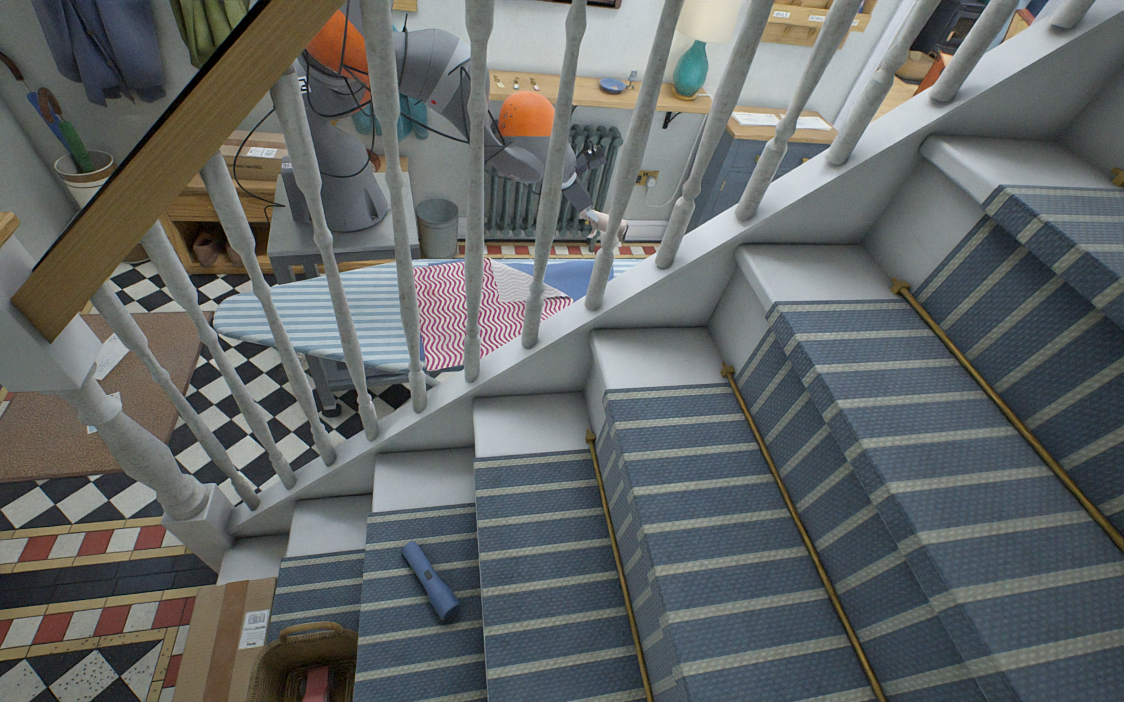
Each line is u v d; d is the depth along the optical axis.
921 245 0.816
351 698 1.059
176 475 1.177
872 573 0.643
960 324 0.752
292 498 1.324
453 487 1.187
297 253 1.373
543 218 0.790
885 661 0.628
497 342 1.184
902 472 0.604
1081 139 0.791
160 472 1.118
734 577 0.707
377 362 1.105
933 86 0.750
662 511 0.757
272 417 1.936
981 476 0.616
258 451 1.841
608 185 2.552
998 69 0.725
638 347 0.979
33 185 2.106
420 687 0.923
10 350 0.770
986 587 0.524
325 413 1.938
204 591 1.223
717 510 0.771
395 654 0.951
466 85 0.937
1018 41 0.727
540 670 0.785
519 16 2.042
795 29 2.244
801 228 0.885
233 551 1.420
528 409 1.105
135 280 2.286
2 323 0.731
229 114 0.585
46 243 2.165
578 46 0.615
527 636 0.813
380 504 1.138
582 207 1.232
